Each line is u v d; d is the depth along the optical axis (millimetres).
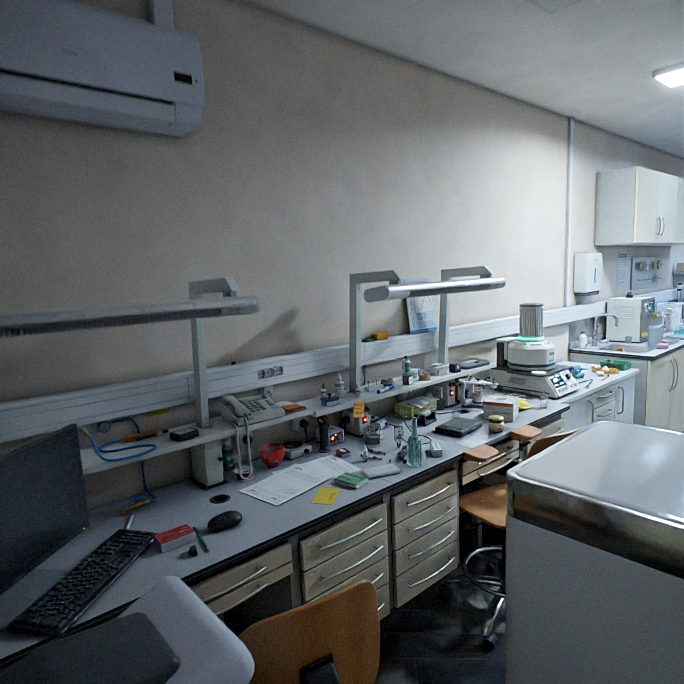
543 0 2041
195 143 1935
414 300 2817
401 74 2632
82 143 1680
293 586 1661
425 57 2632
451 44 2491
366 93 2484
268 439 2272
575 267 4092
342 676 1087
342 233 2457
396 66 2604
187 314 1494
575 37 2474
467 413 2743
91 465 1584
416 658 2108
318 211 2350
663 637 1213
